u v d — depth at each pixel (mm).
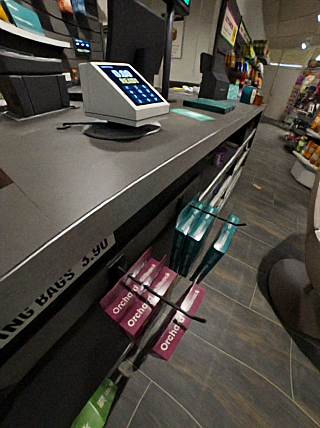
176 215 375
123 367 668
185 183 338
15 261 92
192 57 2172
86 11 1474
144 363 689
